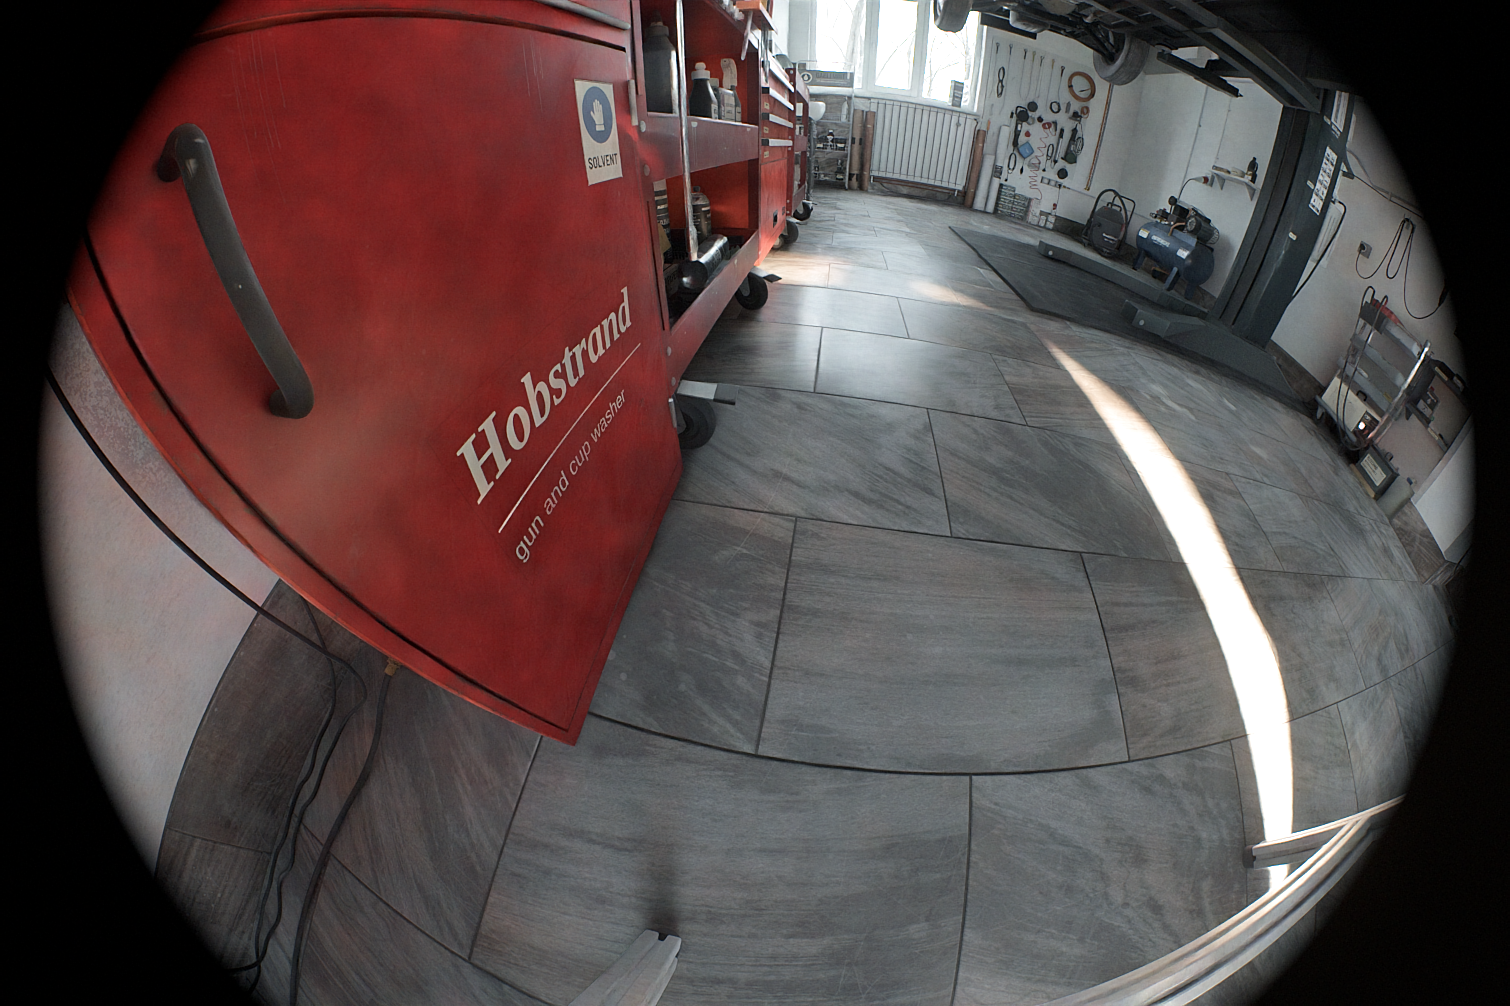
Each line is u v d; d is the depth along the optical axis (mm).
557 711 320
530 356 247
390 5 58
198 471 59
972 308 1262
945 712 407
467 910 227
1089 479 672
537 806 327
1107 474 683
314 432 108
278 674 277
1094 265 1948
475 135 144
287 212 70
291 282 83
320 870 190
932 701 418
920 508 627
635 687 435
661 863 300
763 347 992
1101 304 1486
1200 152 1642
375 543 145
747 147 751
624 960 169
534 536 280
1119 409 861
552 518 303
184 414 51
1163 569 514
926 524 604
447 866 257
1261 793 212
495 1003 155
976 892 260
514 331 226
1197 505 615
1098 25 1175
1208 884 166
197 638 174
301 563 105
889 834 318
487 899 243
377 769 313
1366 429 656
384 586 150
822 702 425
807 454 714
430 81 102
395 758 330
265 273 71
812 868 298
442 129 123
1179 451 746
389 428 148
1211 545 538
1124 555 543
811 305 1196
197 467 59
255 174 51
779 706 423
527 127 177
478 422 210
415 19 74
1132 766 316
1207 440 789
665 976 180
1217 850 192
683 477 676
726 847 315
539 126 186
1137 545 555
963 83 2772
